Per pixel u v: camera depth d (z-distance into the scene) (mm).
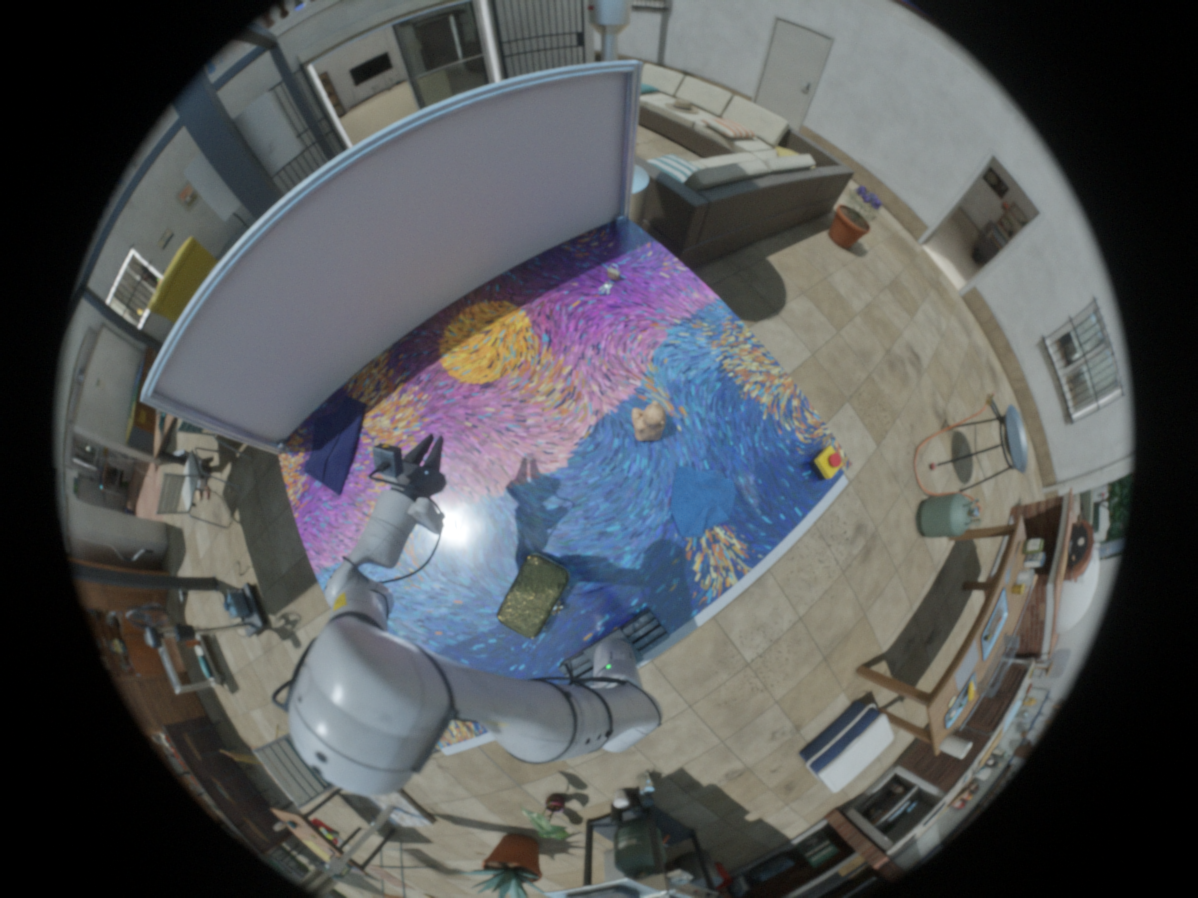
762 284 2033
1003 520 1468
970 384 1853
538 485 813
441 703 129
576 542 777
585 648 699
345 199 452
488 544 776
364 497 805
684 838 966
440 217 668
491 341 921
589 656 661
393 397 883
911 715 1106
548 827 828
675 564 759
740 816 1039
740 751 1242
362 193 470
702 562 758
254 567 1520
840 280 2081
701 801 1128
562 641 712
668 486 808
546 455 832
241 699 1112
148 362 1417
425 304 894
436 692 133
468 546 774
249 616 1319
